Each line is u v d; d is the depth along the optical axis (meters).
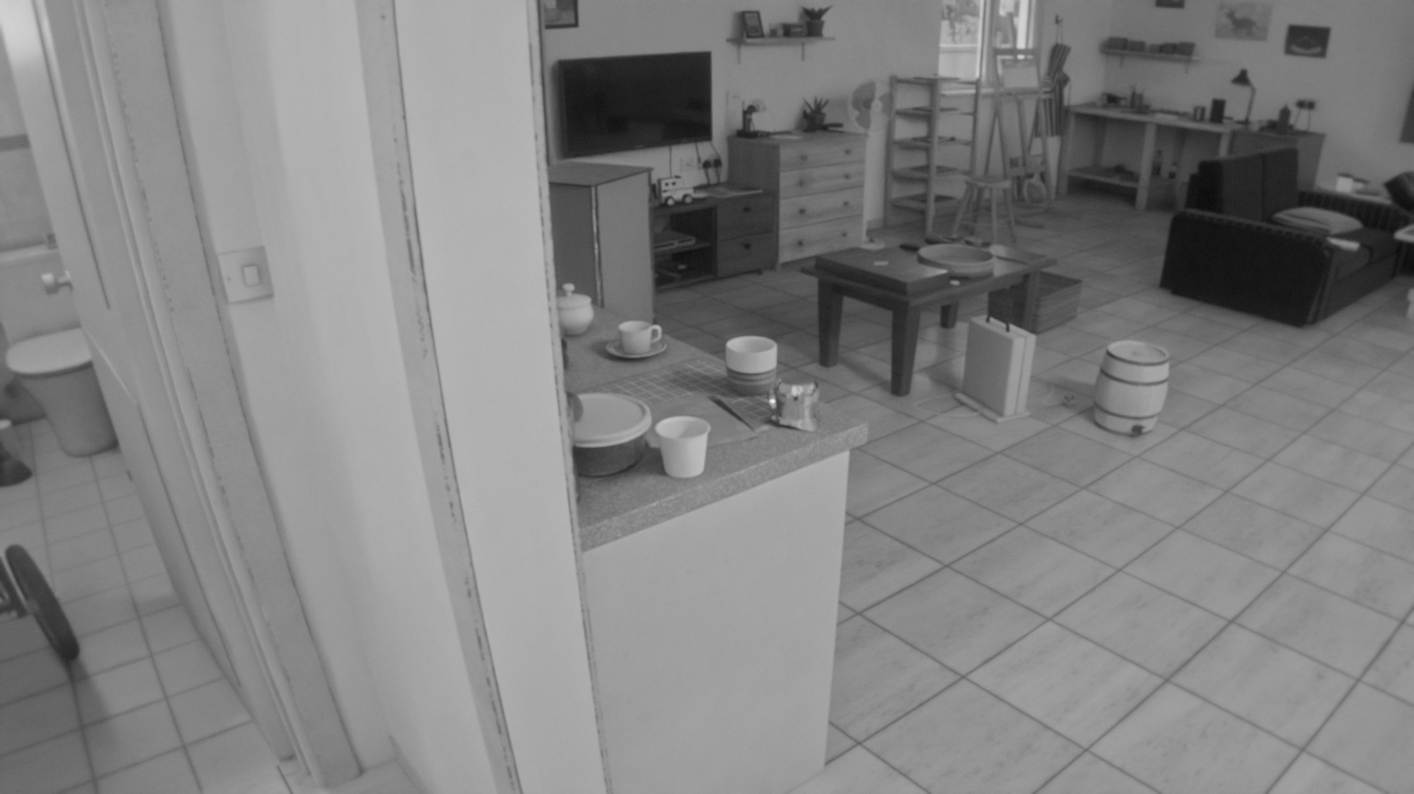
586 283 3.753
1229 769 1.810
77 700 1.995
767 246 5.120
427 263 0.829
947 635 2.290
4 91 3.022
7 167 3.117
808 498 1.488
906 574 2.547
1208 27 6.531
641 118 4.713
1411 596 2.335
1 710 1.943
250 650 1.729
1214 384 3.756
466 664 1.101
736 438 1.458
